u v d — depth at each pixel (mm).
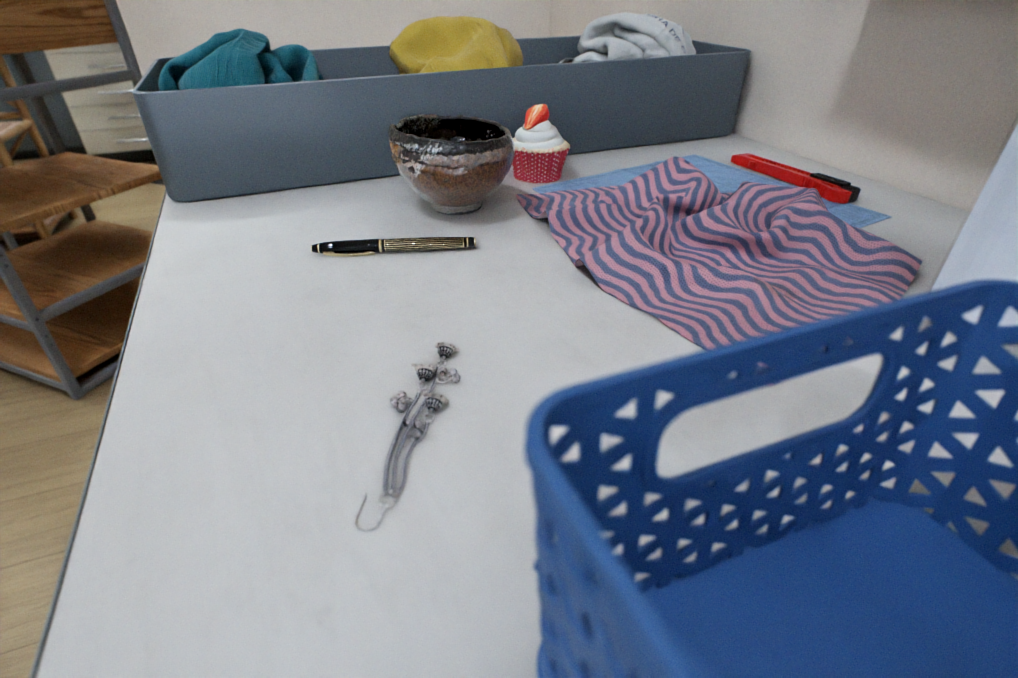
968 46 536
